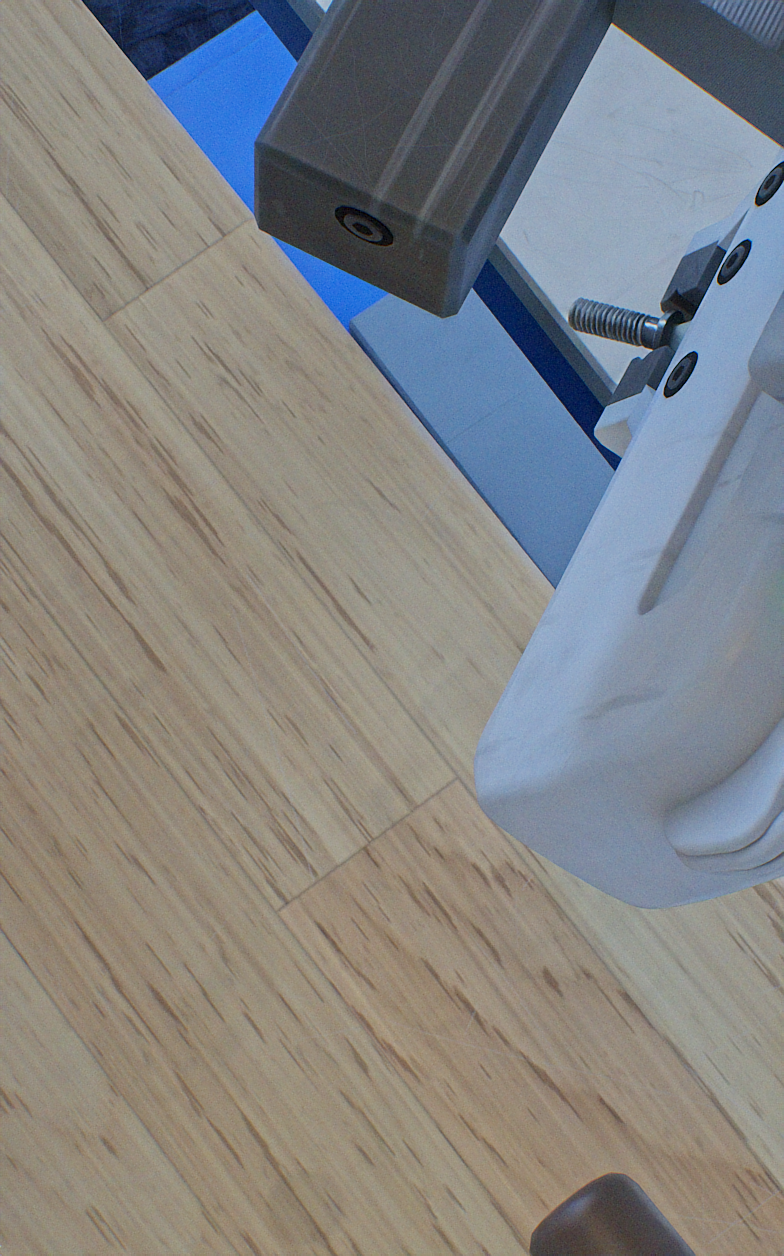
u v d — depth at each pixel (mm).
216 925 635
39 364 667
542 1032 628
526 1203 620
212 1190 621
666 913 635
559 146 771
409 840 639
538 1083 626
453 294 447
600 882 518
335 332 668
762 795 456
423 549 655
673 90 774
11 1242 618
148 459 661
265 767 643
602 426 583
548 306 761
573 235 764
